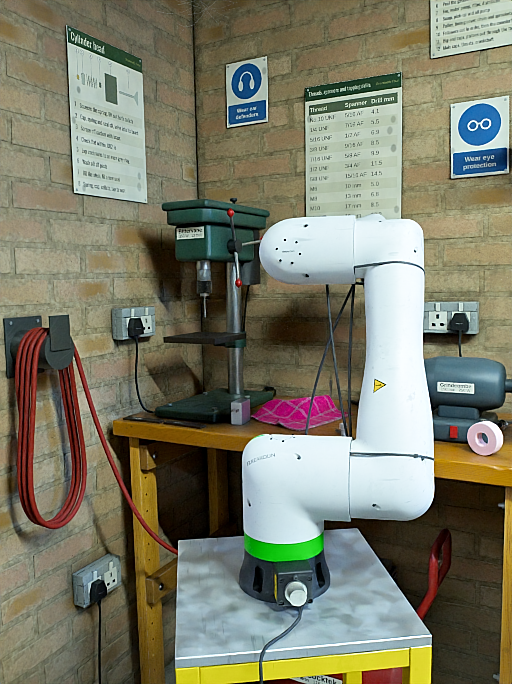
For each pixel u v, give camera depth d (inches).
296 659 33.60
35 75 57.48
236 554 45.24
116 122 67.11
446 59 65.02
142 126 70.98
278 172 75.80
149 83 72.24
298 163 74.41
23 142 56.53
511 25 61.44
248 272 73.47
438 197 66.89
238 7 76.28
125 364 70.04
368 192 70.32
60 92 60.27
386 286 40.77
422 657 34.37
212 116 79.62
